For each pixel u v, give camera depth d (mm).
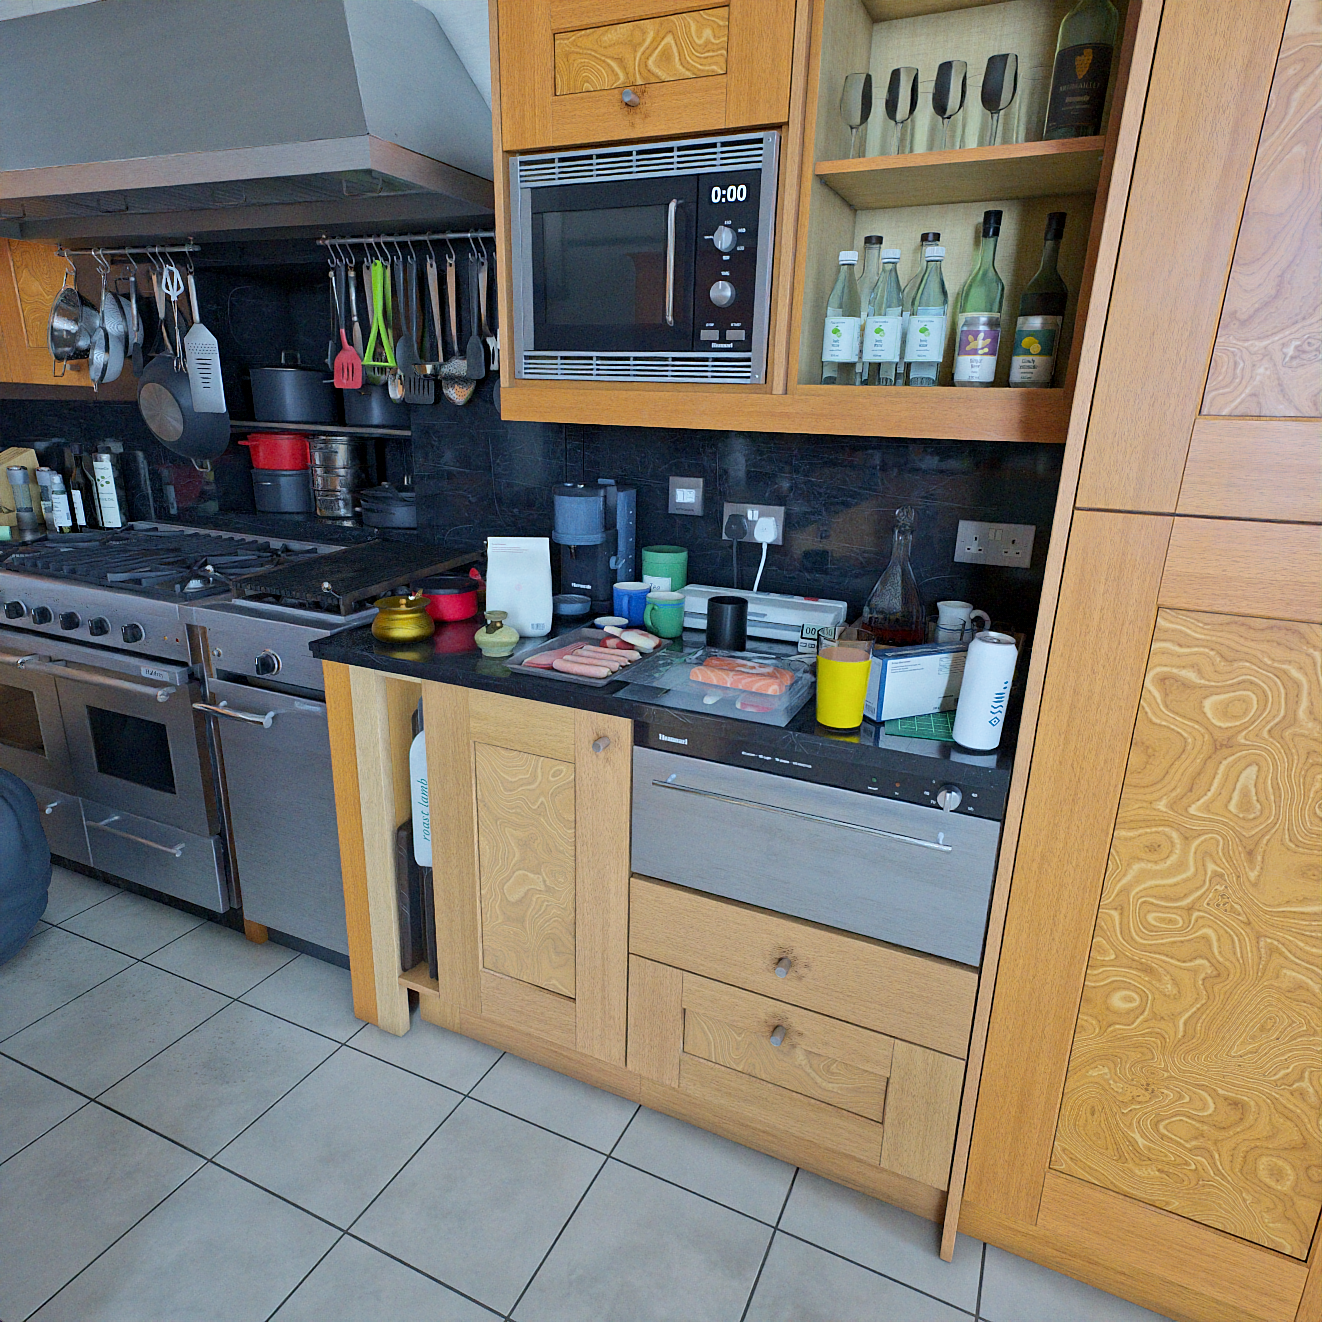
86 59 1977
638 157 1550
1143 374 1039
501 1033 1913
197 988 2104
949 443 1772
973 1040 1360
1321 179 936
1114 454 1073
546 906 1679
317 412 2655
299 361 2709
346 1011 2037
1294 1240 1240
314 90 1635
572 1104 1788
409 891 1862
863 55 1622
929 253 1492
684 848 1497
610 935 1620
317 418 2659
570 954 1685
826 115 1481
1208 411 1028
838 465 1877
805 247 1492
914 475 1817
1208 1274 1299
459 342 2198
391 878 1843
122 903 2437
